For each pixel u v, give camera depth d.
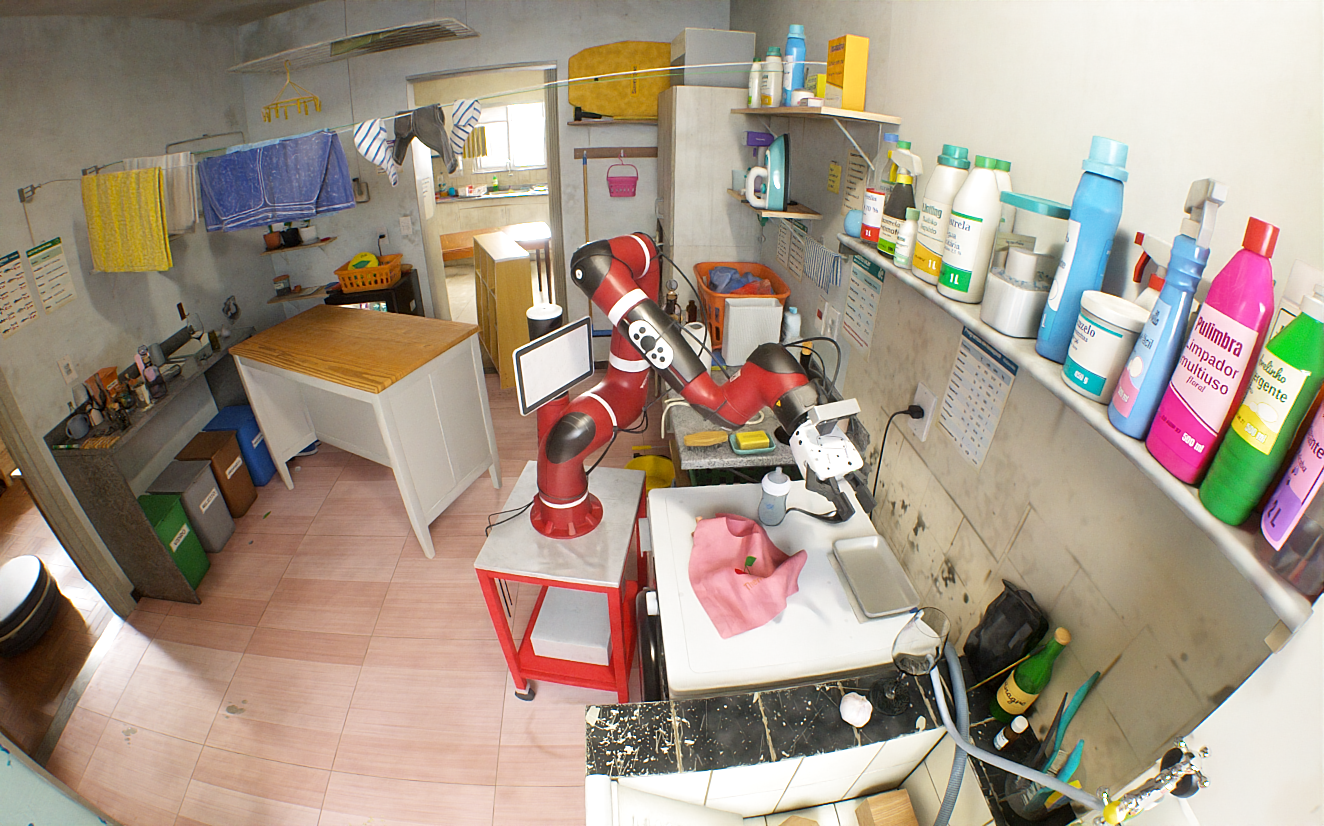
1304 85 0.234
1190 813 0.307
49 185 1.194
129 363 1.853
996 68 0.755
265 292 3.083
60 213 1.292
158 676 1.506
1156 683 0.502
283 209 1.355
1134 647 0.554
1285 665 0.250
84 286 1.509
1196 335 0.364
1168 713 0.469
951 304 0.801
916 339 1.197
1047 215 0.576
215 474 2.202
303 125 2.690
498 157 6.245
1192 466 0.376
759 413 1.687
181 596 1.831
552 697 1.733
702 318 2.266
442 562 2.259
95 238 1.237
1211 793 0.291
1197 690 0.431
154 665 1.543
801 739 0.784
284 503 2.521
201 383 2.444
